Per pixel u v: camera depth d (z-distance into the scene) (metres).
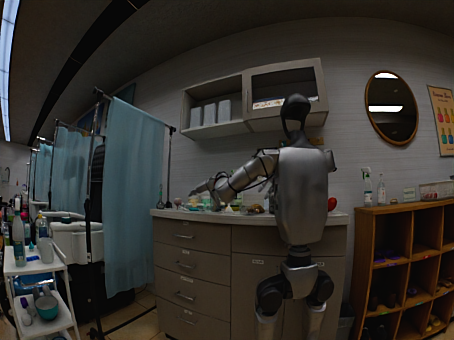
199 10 1.342
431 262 0.585
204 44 1.769
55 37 1.087
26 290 0.510
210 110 1.453
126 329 1.045
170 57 1.933
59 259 0.583
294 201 0.555
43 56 1.219
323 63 1.266
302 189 0.558
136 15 1.270
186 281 0.975
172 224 1.049
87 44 1.344
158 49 1.774
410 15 0.797
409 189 0.857
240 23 1.501
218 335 0.862
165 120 1.854
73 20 1.030
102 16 1.104
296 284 0.534
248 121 1.233
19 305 0.344
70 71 1.632
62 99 2.262
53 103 2.188
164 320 1.017
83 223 0.982
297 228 0.551
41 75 1.492
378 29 1.052
